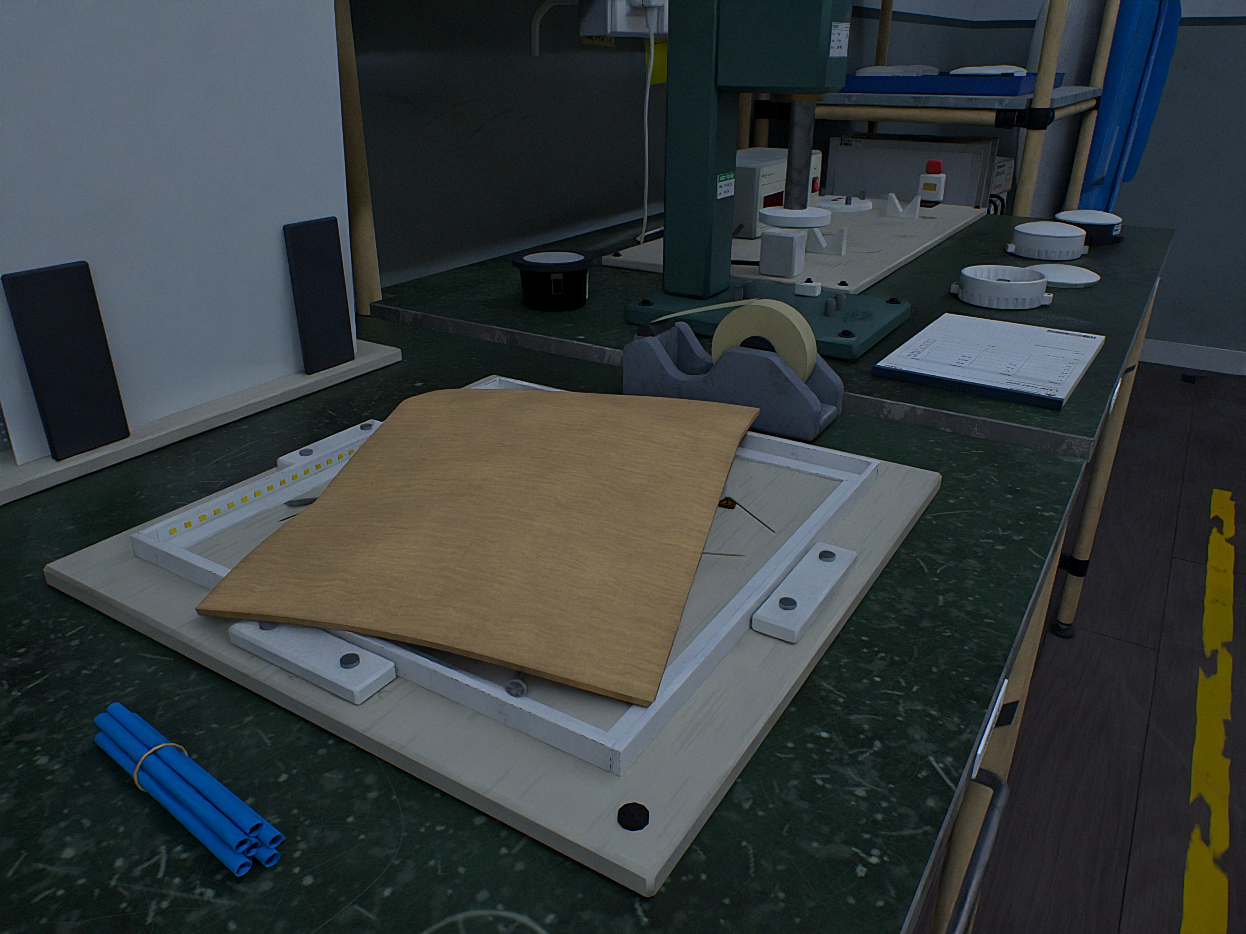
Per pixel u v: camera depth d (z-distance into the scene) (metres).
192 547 0.472
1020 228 1.213
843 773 0.341
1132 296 1.015
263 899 0.290
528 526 0.425
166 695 0.382
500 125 1.219
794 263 1.032
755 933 0.279
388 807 0.325
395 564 0.405
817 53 0.767
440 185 1.148
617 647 0.370
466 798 0.323
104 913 0.285
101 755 0.349
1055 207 2.823
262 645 0.381
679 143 0.867
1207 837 1.266
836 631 0.416
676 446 0.498
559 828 0.302
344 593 0.393
